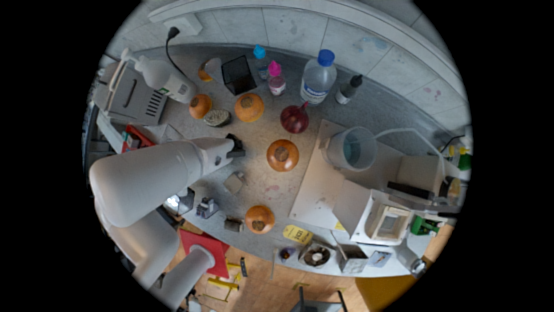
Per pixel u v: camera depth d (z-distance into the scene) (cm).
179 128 39.1
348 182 29.4
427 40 10.0
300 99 36.0
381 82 27.5
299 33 24.1
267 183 34.9
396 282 53.1
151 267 6.5
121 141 43.2
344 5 12.3
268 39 28.9
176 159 13.3
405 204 13.8
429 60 11.8
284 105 36.3
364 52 21.7
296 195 33.9
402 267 26.3
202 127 38.1
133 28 23.4
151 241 8.3
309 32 22.9
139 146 39.8
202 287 115.4
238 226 31.5
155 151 11.1
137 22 20.9
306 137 35.0
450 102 16.2
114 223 5.1
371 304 55.5
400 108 31.0
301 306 76.6
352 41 20.5
